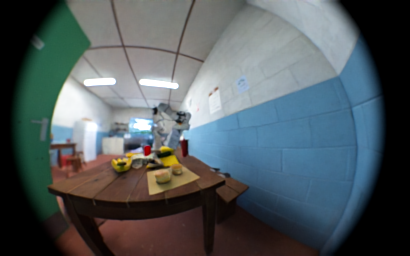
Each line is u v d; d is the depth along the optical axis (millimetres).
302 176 204
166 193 189
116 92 2051
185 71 1826
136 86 2074
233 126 833
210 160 1252
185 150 683
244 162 659
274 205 291
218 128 1093
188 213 564
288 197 232
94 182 121
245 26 461
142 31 647
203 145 1514
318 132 164
